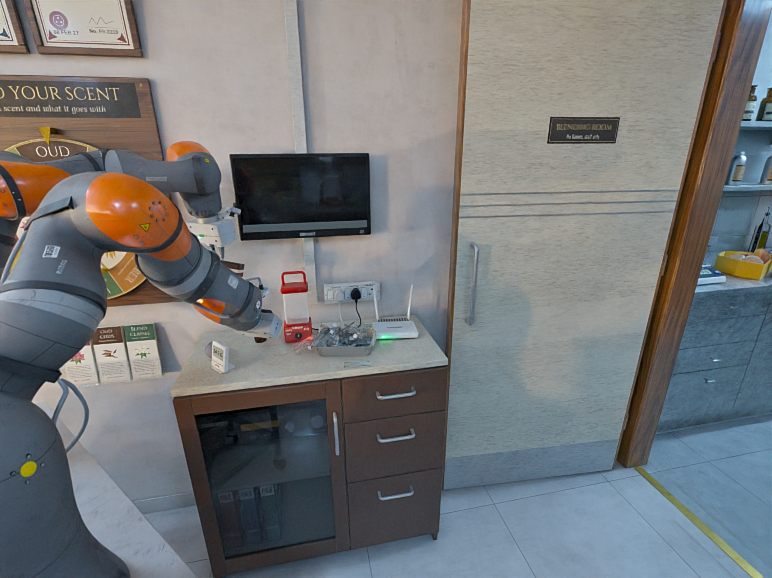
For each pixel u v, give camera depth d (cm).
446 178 147.8
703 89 132.7
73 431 150.3
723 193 233.1
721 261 202.9
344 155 131.7
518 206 137.8
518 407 168.1
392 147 139.9
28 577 53.4
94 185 63.0
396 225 149.8
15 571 51.7
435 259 157.8
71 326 58.2
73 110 115.9
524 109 127.0
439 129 141.2
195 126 125.2
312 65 126.3
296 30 120.7
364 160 133.5
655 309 167.2
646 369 174.2
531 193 136.8
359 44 127.1
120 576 70.1
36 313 55.1
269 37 121.4
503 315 151.8
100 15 110.0
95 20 110.2
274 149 132.2
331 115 132.4
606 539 155.4
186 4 114.4
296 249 144.9
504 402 166.2
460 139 127.4
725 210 237.6
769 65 211.4
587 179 137.9
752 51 131.7
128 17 111.0
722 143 141.2
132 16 111.1
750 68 133.7
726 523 161.4
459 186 132.5
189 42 117.6
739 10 126.8
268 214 132.8
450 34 131.6
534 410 169.9
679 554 149.0
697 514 165.7
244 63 122.3
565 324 157.1
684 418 215.3
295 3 118.4
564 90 126.7
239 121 127.3
